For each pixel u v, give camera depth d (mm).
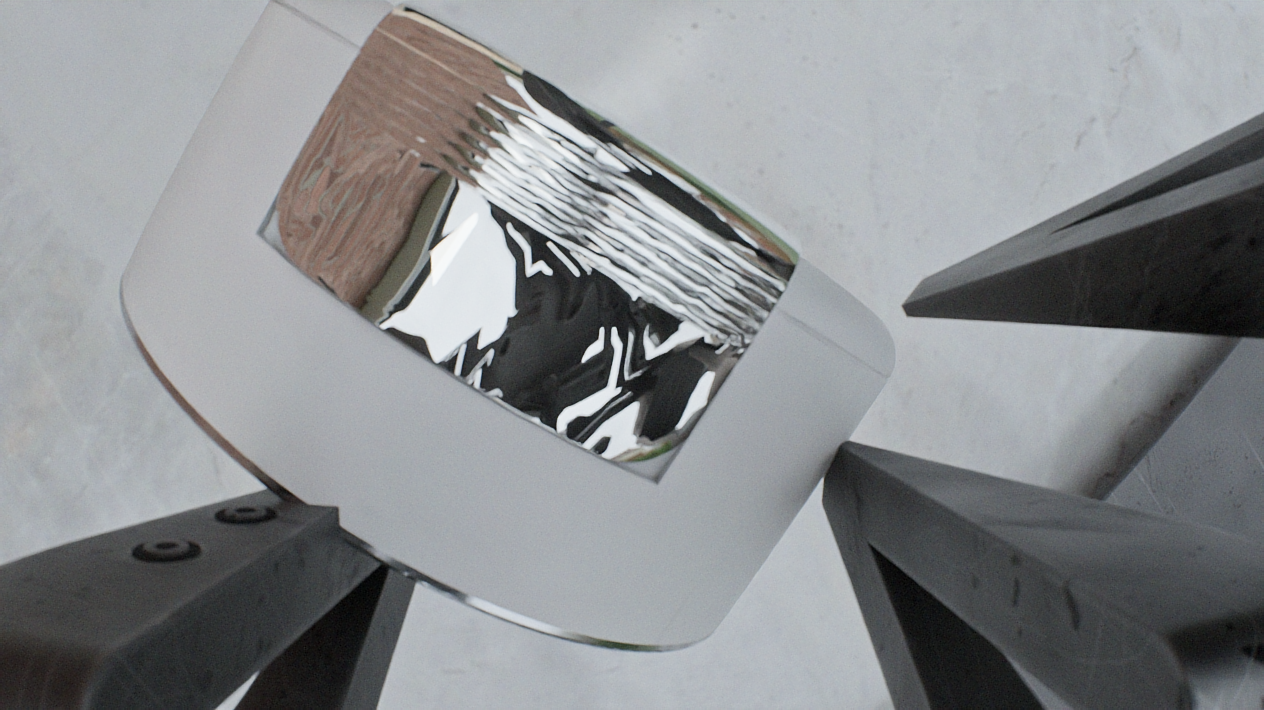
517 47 360
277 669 96
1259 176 71
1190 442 349
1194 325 80
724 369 95
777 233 95
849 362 106
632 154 88
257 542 78
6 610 57
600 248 88
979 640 97
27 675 50
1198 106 391
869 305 373
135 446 344
